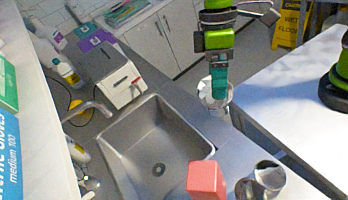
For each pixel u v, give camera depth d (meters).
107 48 1.177
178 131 1.164
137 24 1.905
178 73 2.427
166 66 2.288
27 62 0.600
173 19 2.077
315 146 0.668
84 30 1.724
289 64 0.912
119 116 1.091
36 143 0.355
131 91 1.099
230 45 0.375
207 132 0.849
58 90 1.473
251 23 2.814
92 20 2.210
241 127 1.052
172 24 2.096
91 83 1.400
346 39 0.615
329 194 1.376
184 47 2.304
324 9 2.136
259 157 0.722
